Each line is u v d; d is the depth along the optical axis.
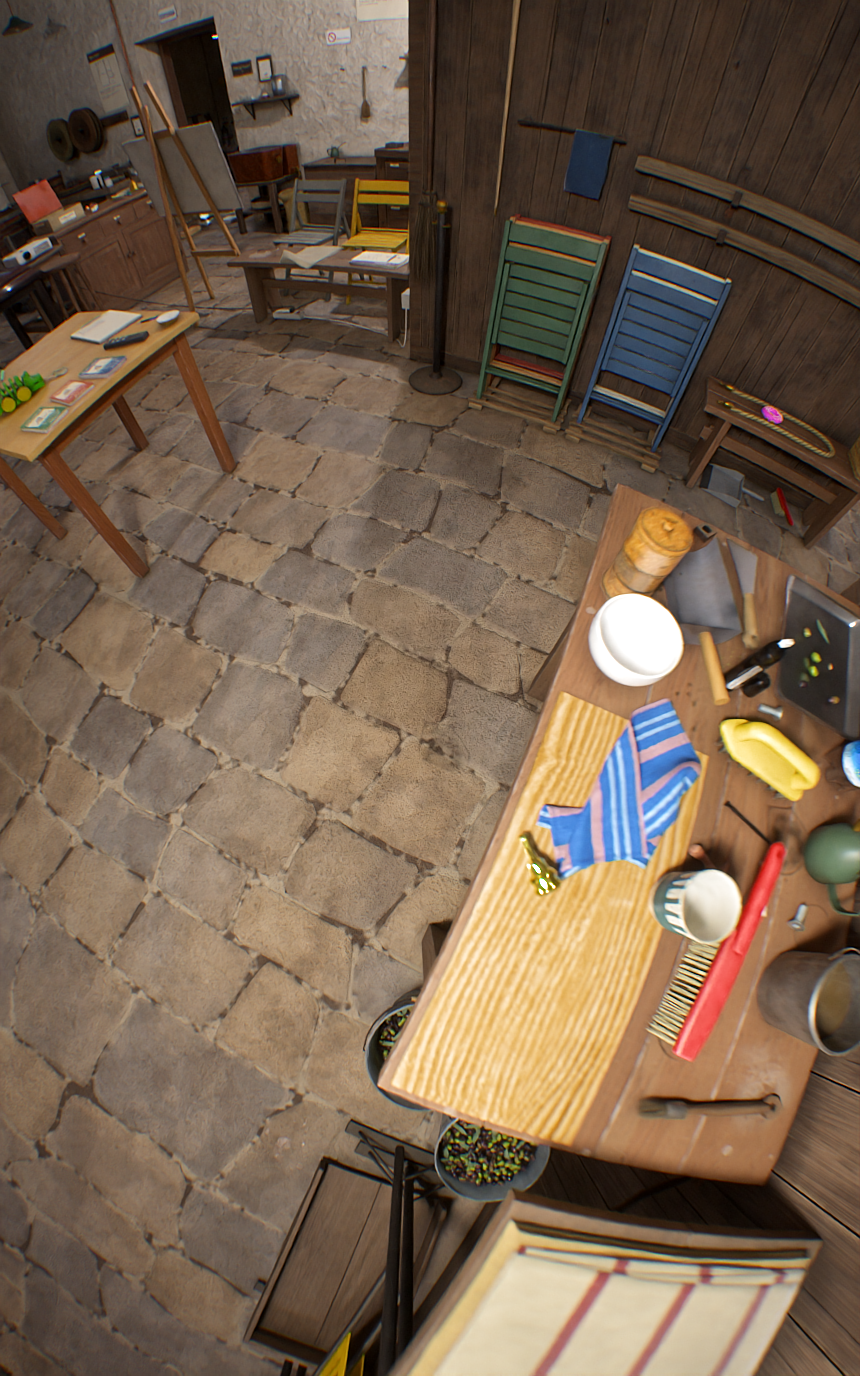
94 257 2.264
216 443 1.722
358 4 1.585
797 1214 0.256
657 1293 0.197
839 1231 0.201
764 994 0.416
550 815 0.518
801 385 1.426
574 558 1.714
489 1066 0.411
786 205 0.896
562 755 0.556
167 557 1.706
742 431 1.770
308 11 1.663
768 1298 0.173
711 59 0.611
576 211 1.278
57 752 1.377
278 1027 1.077
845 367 1.247
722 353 1.514
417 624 1.588
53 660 1.520
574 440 1.987
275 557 1.701
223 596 1.629
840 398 1.362
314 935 1.190
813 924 0.460
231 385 2.194
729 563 0.690
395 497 1.825
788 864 0.495
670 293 1.339
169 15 1.652
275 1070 1.023
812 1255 0.200
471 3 0.679
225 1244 0.758
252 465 1.912
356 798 1.354
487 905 0.486
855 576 1.756
